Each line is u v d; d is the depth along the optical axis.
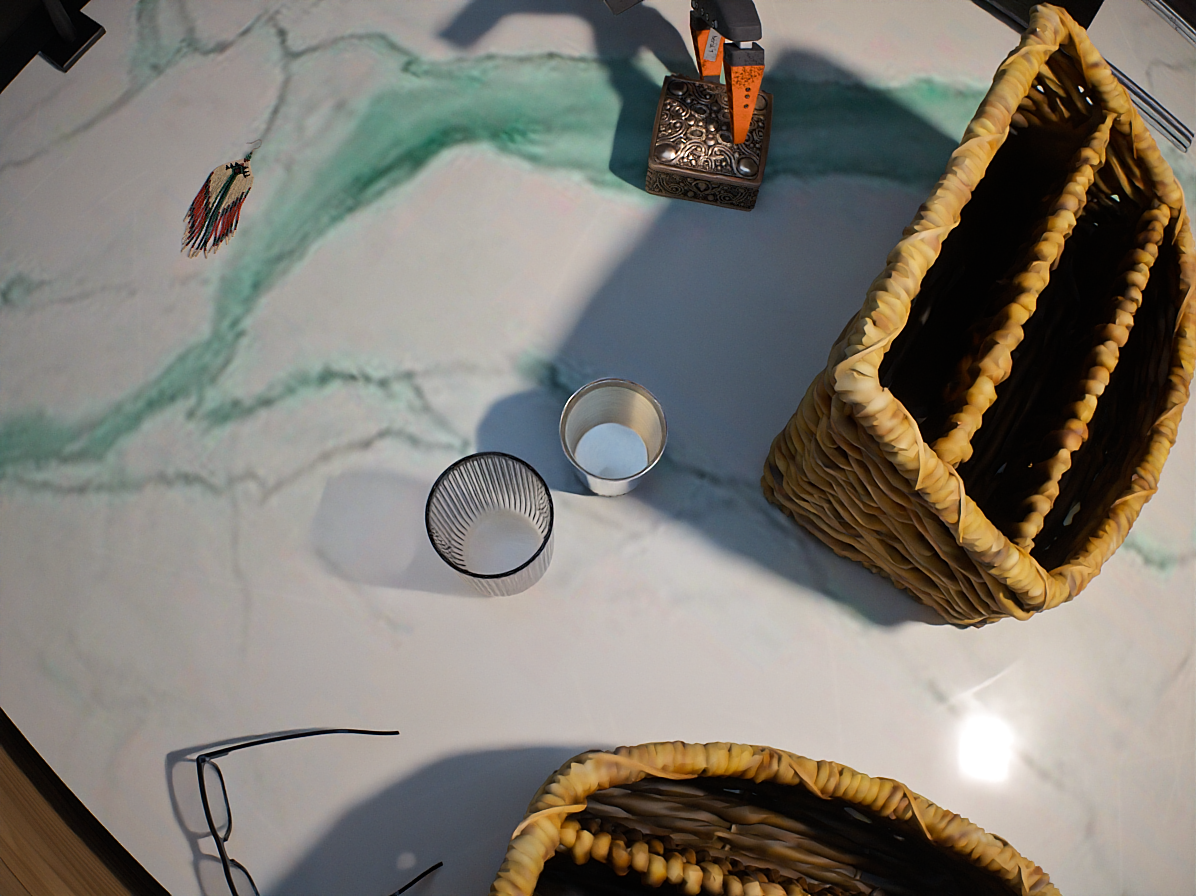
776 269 0.822
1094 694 0.727
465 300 0.815
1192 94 0.890
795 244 0.829
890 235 0.832
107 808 0.702
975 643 0.740
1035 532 0.605
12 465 0.778
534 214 0.836
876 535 0.672
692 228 0.832
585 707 0.729
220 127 0.864
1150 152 0.646
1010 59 0.581
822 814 0.684
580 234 0.830
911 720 0.725
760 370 0.798
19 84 0.891
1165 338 0.718
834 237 0.831
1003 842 0.588
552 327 0.808
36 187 0.852
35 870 0.647
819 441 0.603
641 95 0.869
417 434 0.784
